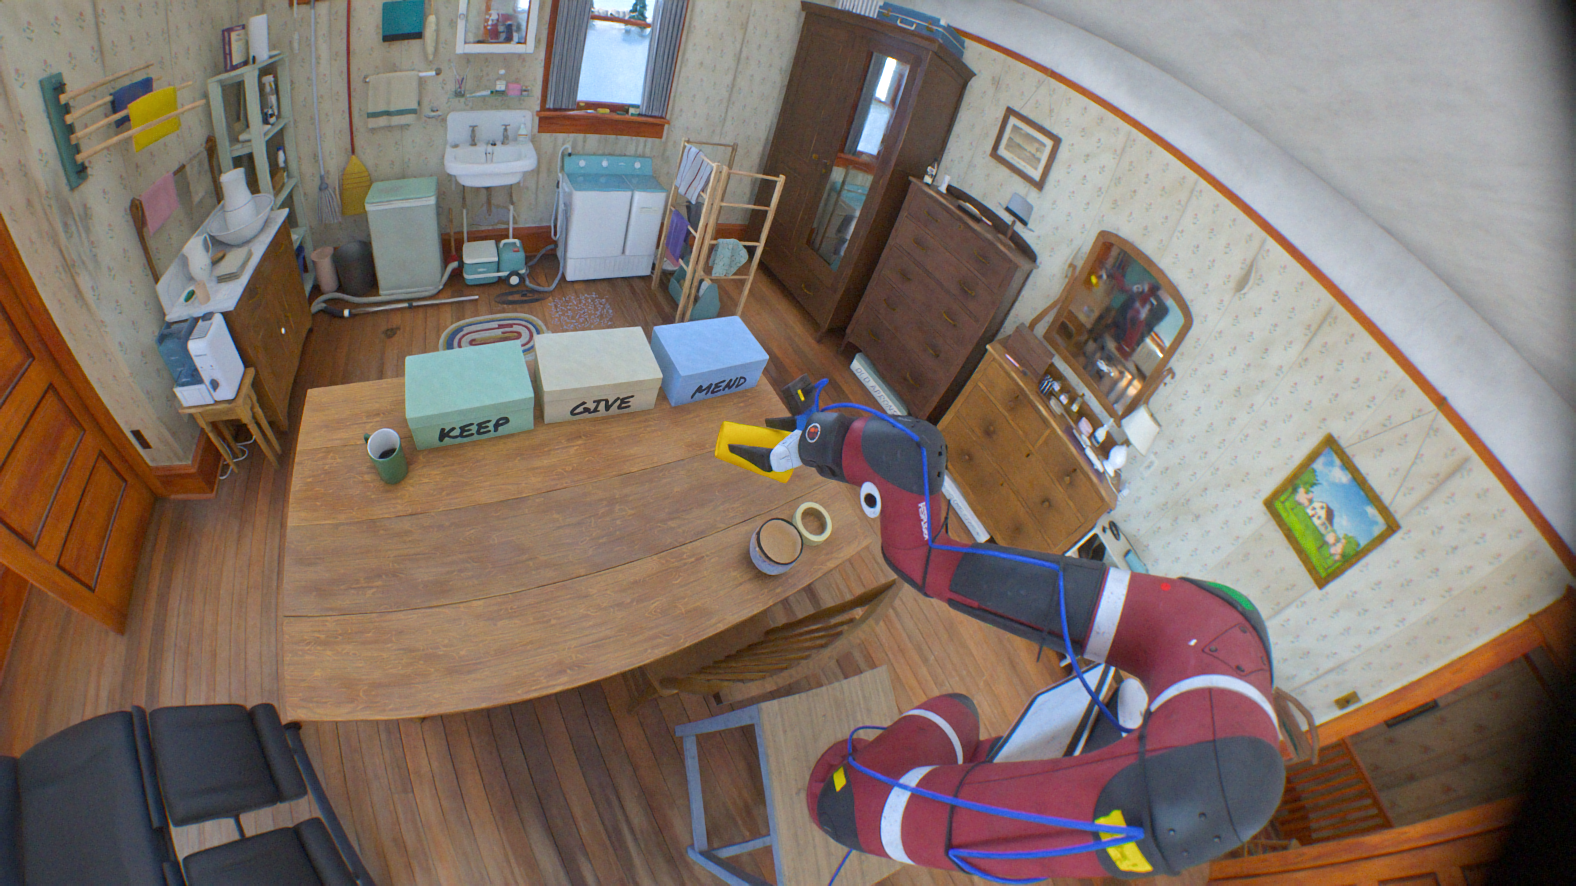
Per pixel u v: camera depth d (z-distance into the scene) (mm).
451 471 878
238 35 1030
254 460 1343
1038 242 1685
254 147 1322
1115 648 142
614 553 827
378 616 597
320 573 608
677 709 1142
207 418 1048
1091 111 1172
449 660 585
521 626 672
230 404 1052
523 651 637
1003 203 1872
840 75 2299
